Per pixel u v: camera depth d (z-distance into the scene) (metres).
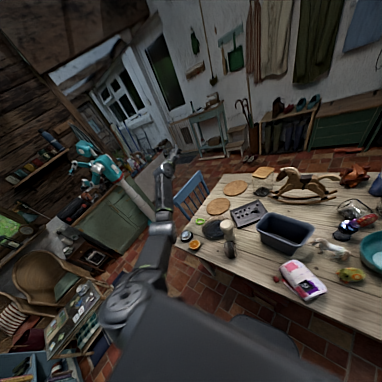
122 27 1.869
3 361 1.233
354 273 0.495
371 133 1.661
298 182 0.706
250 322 0.981
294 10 1.465
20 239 1.774
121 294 0.223
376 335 0.432
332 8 1.275
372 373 0.817
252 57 1.837
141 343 0.148
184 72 2.406
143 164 2.709
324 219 0.693
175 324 0.146
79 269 2.020
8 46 1.338
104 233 2.053
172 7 1.897
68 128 1.791
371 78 1.536
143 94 3.140
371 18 1.263
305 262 0.619
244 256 0.747
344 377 0.846
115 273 2.222
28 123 1.551
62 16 1.494
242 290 1.347
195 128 3.121
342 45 1.476
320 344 0.958
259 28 1.640
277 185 0.942
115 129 4.509
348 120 1.626
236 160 2.716
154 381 0.125
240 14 1.657
